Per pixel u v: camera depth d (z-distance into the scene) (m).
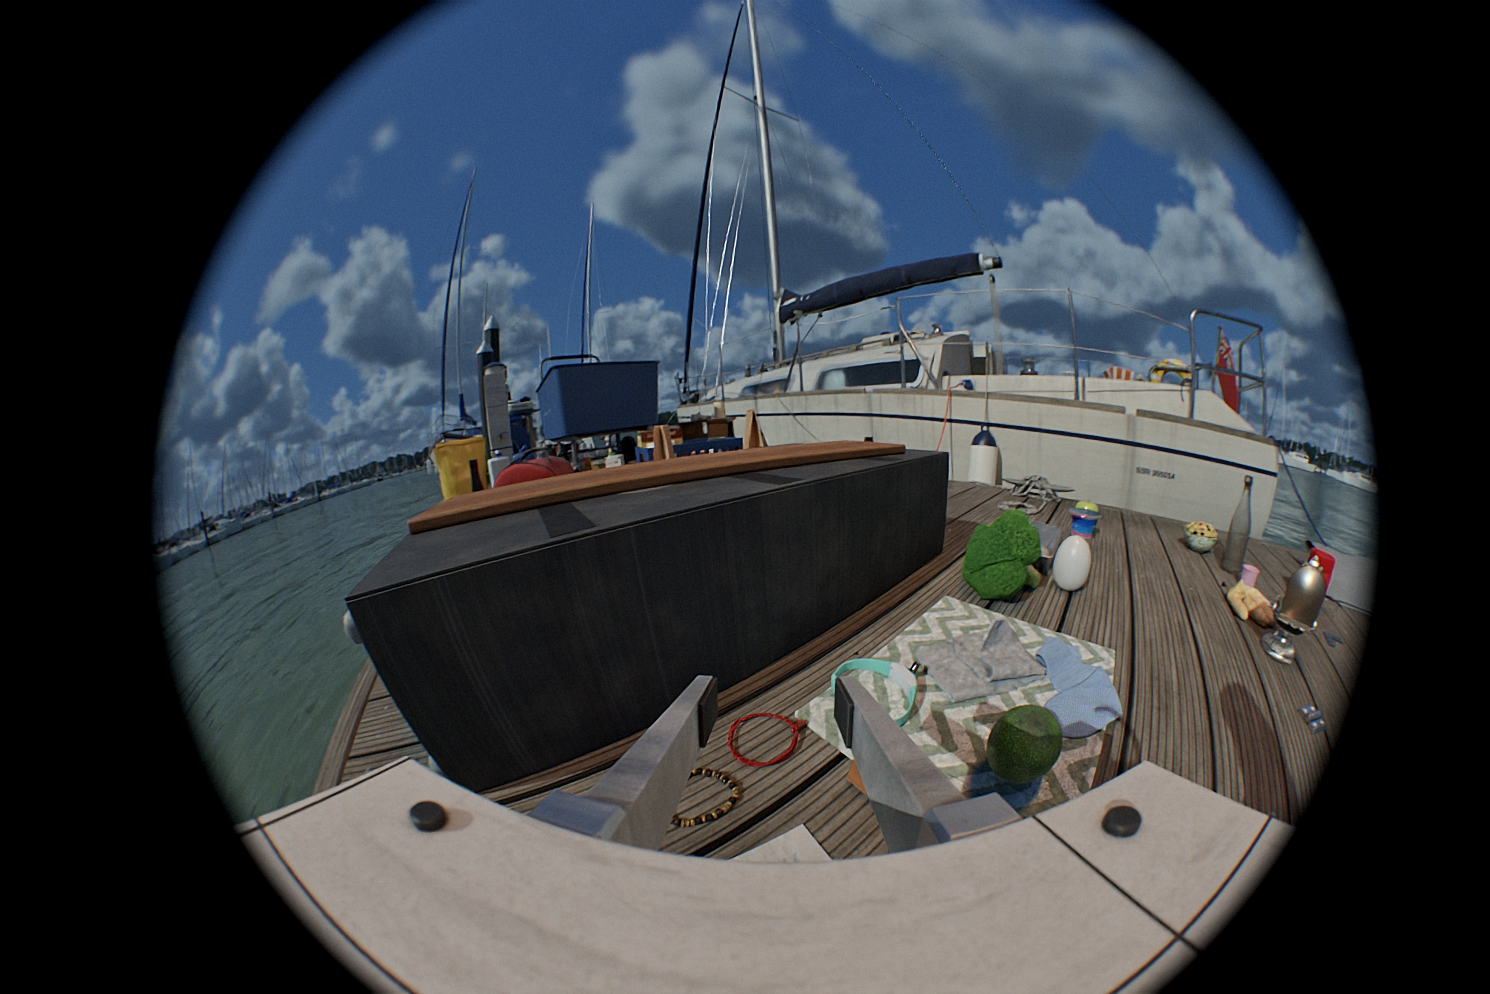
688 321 6.124
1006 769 0.181
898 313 1.827
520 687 0.231
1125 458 1.116
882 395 2.004
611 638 0.282
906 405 1.905
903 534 0.578
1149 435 0.999
